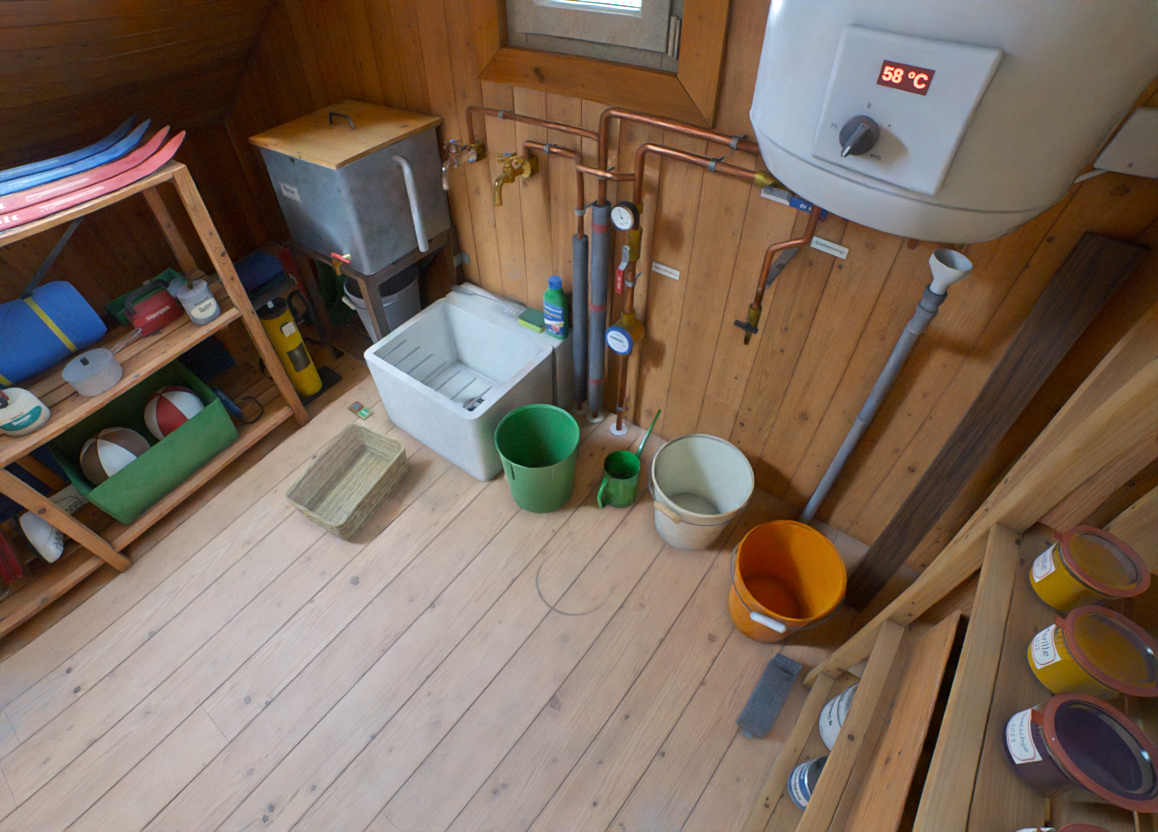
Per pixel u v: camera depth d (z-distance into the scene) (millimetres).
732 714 1291
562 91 1229
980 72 437
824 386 1348
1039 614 590
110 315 1524
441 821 1130
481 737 1263
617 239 1457
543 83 1244
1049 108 462
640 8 1017
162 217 1535
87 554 1466
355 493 1752
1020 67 440
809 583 1425
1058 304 852
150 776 1166
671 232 1339
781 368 1398
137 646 1381
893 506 1441
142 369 1365
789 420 1492
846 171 582
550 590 1532
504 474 1803
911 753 671
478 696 1333
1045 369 910
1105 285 800
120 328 1494
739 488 1548
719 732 1263
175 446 1569
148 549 1593
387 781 1186
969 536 752
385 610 1487
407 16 1353
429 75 1452
